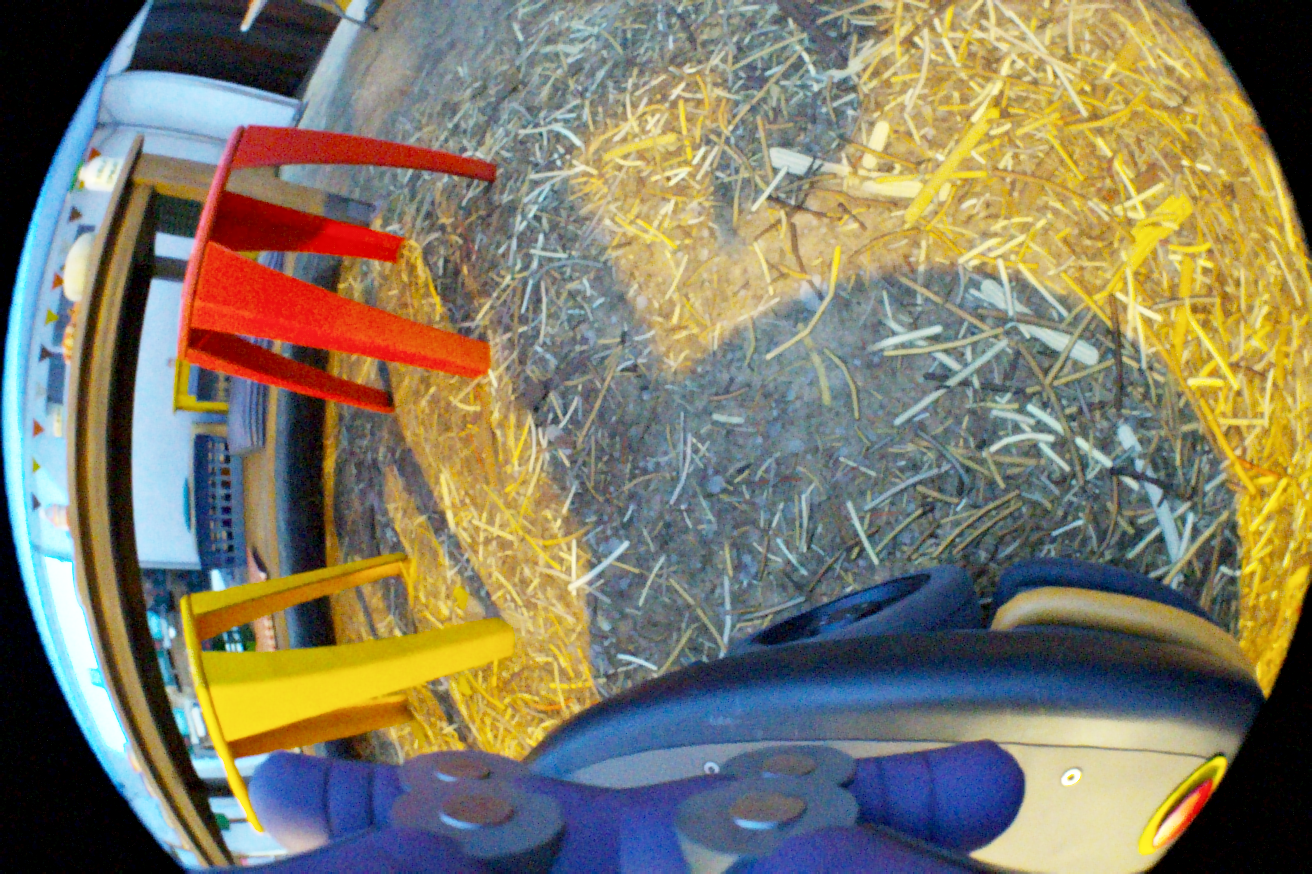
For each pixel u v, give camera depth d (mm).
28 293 888
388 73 1310
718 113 508
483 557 690
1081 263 297
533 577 624
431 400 802
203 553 1012
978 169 348
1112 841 68
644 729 190
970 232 355
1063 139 297
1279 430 162
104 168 459
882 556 385
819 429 427
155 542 2307
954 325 363
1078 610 161
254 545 1034
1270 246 153
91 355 523
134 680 500
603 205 598
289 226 733
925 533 366
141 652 868
